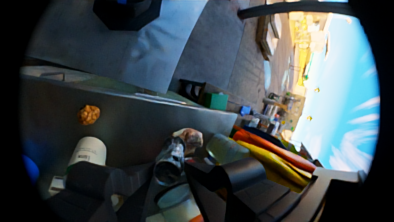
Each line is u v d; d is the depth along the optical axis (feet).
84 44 0.480
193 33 3.472
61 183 0.252
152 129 0.754
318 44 15.179
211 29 3.862
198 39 3.695
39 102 0.177
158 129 0.788
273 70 10.955
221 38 4.360
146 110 0.681
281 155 1.706
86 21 0.405
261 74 8.526
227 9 3.920
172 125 0.860
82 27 0.404
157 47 0.917
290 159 1.526
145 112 0.681
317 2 1.221
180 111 0.866
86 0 0.305
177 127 0.900
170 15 0.848
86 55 0.527
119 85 1.485
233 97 3.518
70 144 0.361
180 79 3.792
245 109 4.275
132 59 0.813
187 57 3.710
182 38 1.035
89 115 0.381
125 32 0.675
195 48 3.769
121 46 0.705
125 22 0.617
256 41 6.258
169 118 0.821
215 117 1.192
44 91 0.196
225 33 4.398
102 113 0.491
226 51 4.836
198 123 1.048
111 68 0.718
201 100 2.633
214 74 4.843
